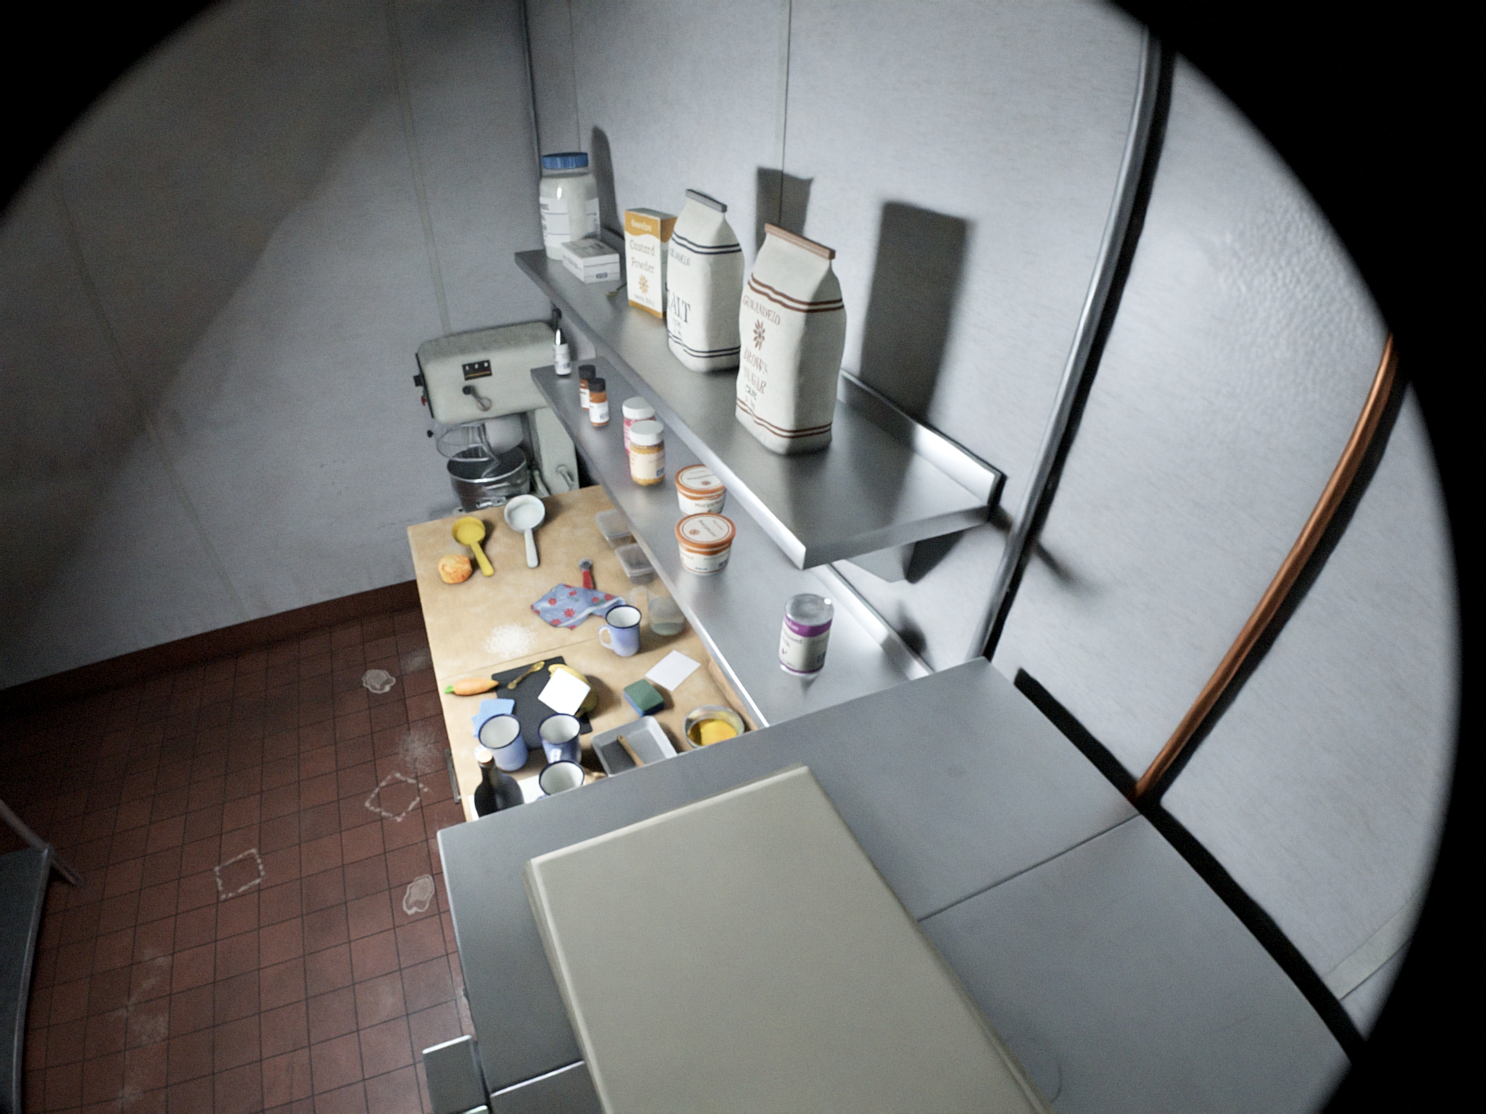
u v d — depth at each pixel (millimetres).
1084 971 582
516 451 2870
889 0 721
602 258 1570
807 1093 518
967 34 645
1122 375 629
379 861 2409
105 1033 1937
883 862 673
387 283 2502
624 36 1423
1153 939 598
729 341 1130
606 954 607
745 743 787
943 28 670
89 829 2503
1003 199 690
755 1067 534
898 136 798
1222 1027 532
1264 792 594
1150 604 672
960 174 731
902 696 833
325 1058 1920
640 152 1539
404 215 2372
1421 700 434
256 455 2722
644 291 1389
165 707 2984
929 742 780
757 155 1101
